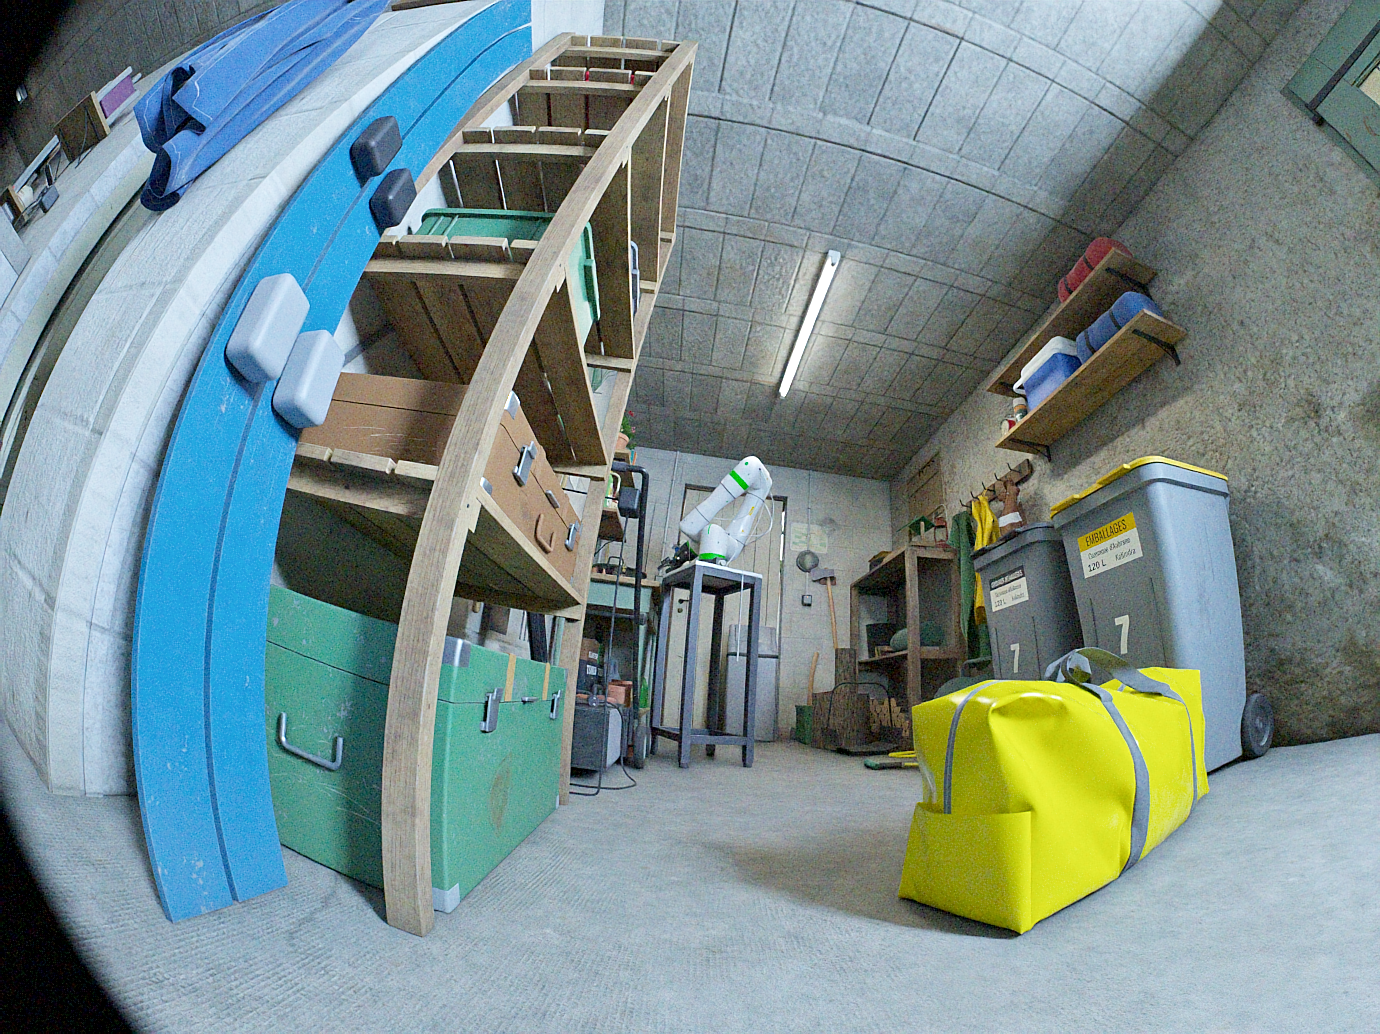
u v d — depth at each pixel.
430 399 0.574
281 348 0.299
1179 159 1.584
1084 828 0.517
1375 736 0.652
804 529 4.254
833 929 0.464
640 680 2.177
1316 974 0.126
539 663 0.780
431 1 0.578
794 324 2.797
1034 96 1.493
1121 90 1.385
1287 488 1.157
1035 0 1.136
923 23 1.283
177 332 0.227
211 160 0.260
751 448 4.155
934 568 3.560
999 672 1.756
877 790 1.458
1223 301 1.438
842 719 2.845
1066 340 2.124
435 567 0.413
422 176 0.629
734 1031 0.239
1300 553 1.077
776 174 1.910
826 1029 0.251
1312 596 1.002
